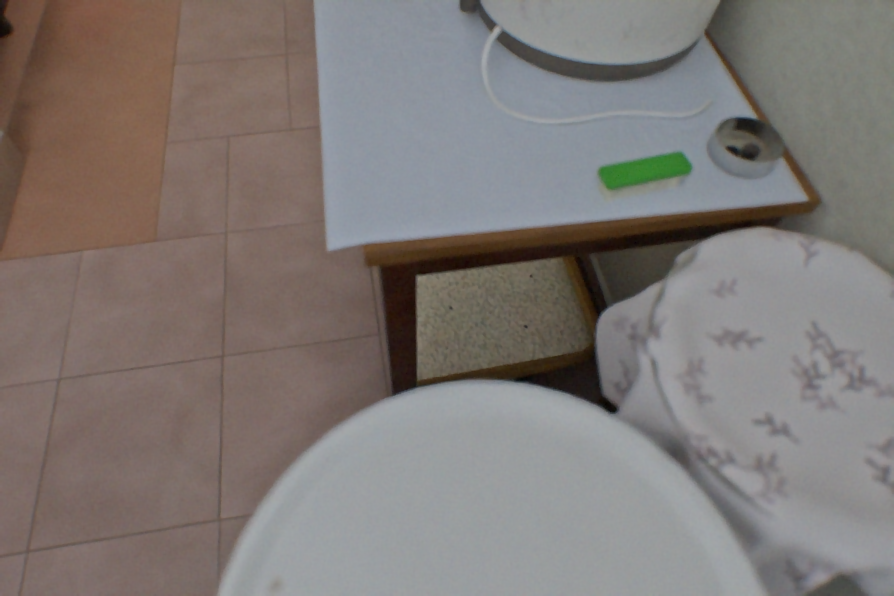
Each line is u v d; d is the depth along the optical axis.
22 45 1.648
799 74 0.579
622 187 0.520
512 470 0.344
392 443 0.352
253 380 1.126
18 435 1.063
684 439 0.388
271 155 1.437
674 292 0.440
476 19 0.680
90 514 0.994
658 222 0.530
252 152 1.442
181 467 1.038
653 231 0.542
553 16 0.567
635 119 0.595
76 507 0.999
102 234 1.303
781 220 0.632
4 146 1.331
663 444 0.420
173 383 1.120
